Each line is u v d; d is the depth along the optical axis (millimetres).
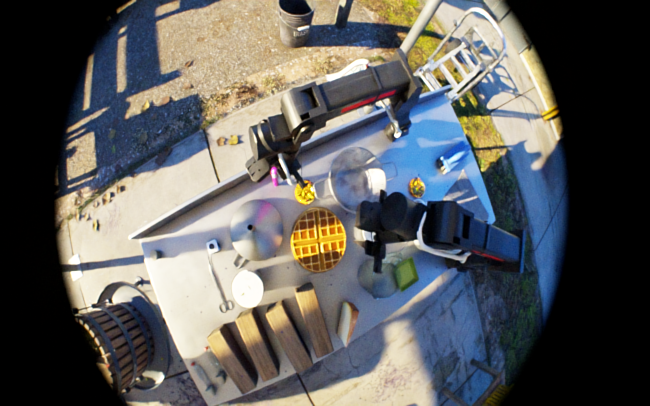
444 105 883
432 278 756
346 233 739
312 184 736
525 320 1728
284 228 716
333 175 762
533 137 2174
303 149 733
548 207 2045
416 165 812
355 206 747
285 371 645
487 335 1652
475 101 2012
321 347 608
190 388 1280
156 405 1193
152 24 1673
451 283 1668
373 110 1787
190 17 1731
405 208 355
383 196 517
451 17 2244
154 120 1544
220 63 1688
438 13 2203
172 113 1573
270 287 683
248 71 1707
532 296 1786
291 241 678
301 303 621
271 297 678
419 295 1616
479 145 1923
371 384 1463
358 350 1496
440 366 1547
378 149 799
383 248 492
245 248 644
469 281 1695
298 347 600
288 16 1456
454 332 1608
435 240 346
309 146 734
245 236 624
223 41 1726
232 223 669
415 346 1550
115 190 1413
